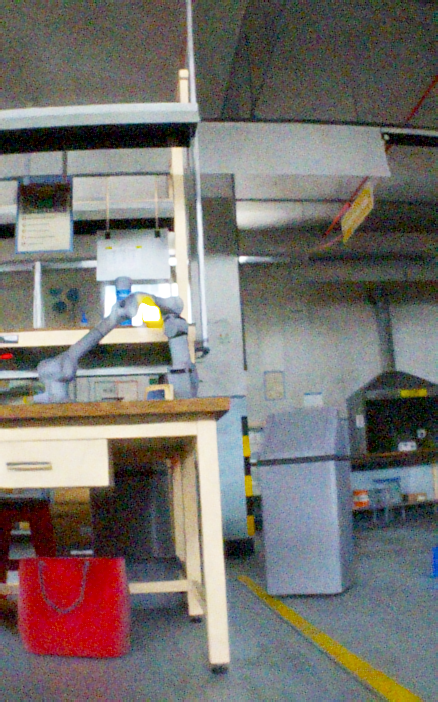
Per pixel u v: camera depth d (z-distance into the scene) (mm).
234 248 5765
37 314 3218
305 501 3144
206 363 5559
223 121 4391
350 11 4288
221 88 4625
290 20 4400
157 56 4766
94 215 3264
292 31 4531
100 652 2020
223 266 5725
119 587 2086
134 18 4285
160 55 4756
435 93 5365
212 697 1588
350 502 3386
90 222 3377
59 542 4993
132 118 2403
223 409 1903
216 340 5603
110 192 7090
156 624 2616
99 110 2424
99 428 1916
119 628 2047
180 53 4586
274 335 8287
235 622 2588
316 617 2562
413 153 6499
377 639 2072
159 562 3348
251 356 8210
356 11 4286
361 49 4756
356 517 7982
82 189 6959
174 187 2946
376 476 8099
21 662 1950
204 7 3708
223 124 4350
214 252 5740
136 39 4532
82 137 2511
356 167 4341
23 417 1844
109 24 4324
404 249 8686
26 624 2051
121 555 3608
